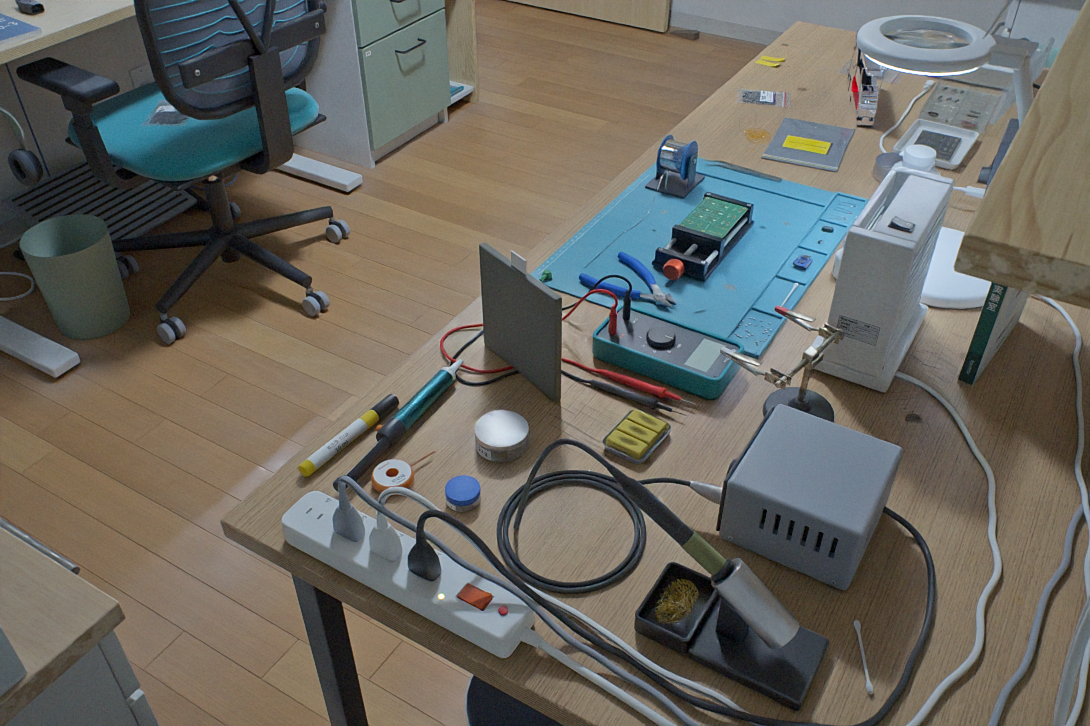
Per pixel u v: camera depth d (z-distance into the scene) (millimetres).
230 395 2137
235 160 2110
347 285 2473
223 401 2122
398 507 880
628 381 1007
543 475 905
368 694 1559
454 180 2909
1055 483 901
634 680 733
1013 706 722
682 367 989
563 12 4054
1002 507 878
